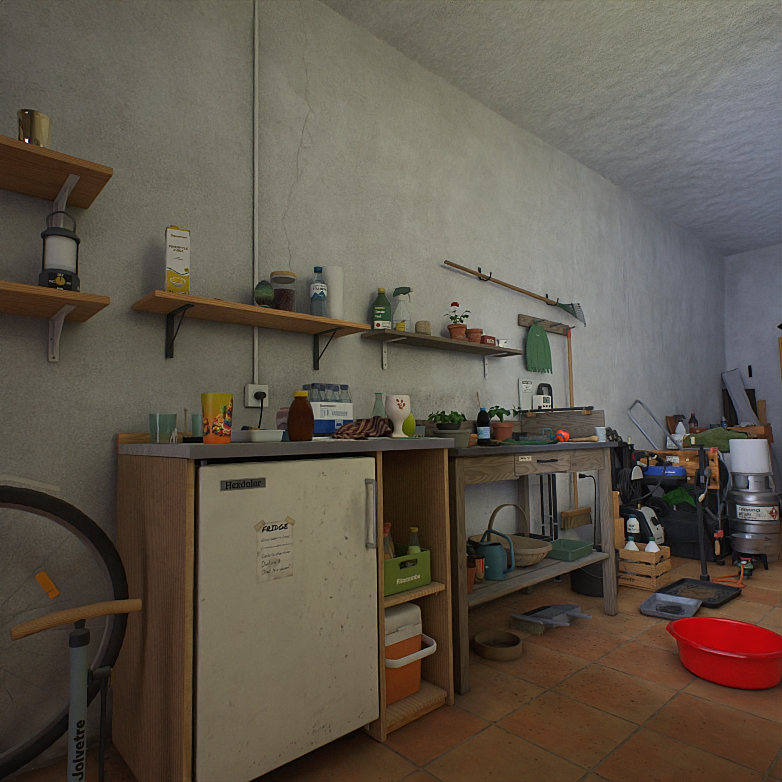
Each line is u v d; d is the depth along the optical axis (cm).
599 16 246.4
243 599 130.4
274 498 137.9
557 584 316.4
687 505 387.4
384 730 157.9
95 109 170.4
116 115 174.8
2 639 145.8
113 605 114.5
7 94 154.8
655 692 184.3
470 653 219.6
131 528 153.2
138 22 181.4
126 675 151.7
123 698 153.0
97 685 128.7
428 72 281.7
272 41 217.4
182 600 122.6
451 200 287.4
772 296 557.7
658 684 190.1
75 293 136.6
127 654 151.7
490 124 316.2
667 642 227.6
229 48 204.1
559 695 183.3
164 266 169.9
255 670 131.3
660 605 274.6
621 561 311.5
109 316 169.4
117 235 172.8
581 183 381.0
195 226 190.4
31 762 148.2
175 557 126.9
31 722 149.0
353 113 244.4
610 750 151.4
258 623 132.7
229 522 129.3
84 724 109.2
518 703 178.5
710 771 141.3
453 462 190.8
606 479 265.8
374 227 248.6
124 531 158.2
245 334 200.7
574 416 285.4
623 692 184.7
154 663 134.9
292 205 218.8
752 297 571.1
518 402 317.3
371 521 159.1
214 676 124.4
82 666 109.3
